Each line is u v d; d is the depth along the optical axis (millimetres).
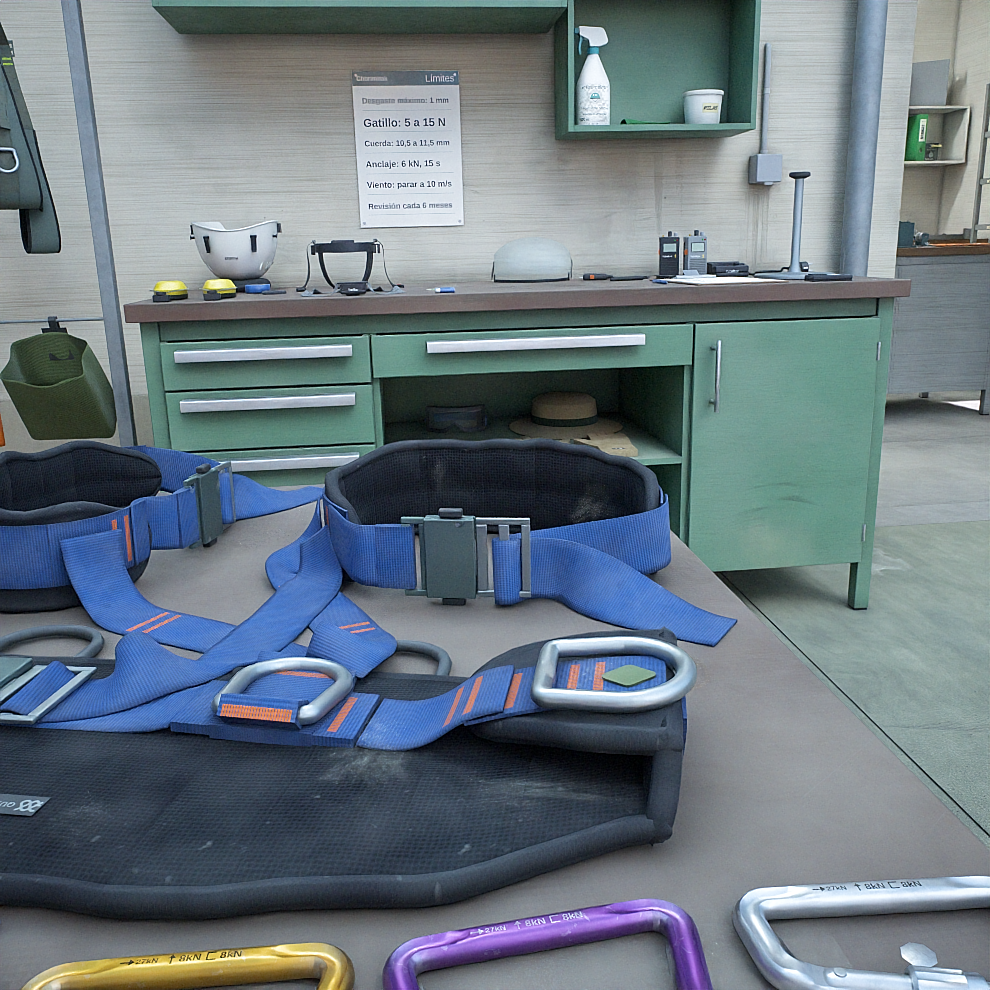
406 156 2623
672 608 595
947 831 378
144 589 672
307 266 2673
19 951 326
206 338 2057
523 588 620
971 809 1573
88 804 384
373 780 395
